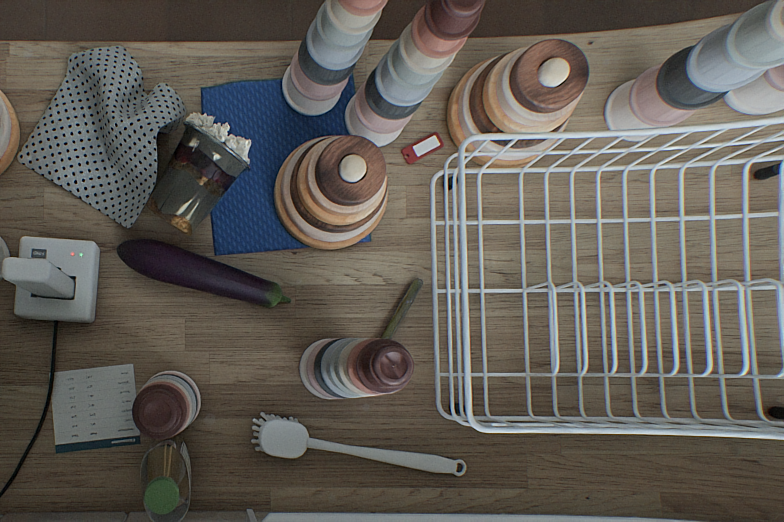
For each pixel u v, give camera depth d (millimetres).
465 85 813
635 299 824
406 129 839
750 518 805
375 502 805
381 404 814
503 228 830
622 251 828
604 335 797
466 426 812
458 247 828
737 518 805
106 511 804
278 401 814
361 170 707
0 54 846
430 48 628
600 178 835
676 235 829
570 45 728
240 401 814
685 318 799
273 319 821
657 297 800
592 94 842
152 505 608
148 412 552
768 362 818
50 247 785
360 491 806
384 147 837
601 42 847
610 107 835
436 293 799
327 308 822
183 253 785
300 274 826
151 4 1796
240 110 840
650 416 813
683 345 819
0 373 816
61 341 819
